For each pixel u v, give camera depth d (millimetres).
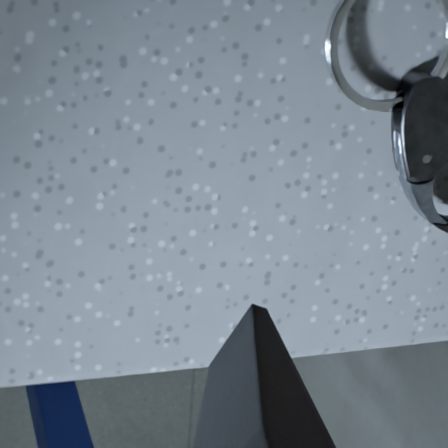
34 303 190
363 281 224
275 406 67
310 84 190
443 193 220
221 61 178
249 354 72
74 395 496
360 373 1021
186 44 173
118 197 185
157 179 187
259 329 74
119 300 198
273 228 205
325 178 204
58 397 489
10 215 177
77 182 179
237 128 188
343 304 226
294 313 221
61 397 490
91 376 206
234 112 186
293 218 206
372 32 189
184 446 1413
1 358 193
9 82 162
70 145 174
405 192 208
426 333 243
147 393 1329
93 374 206
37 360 197
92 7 161
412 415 912
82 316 197
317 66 188
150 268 198
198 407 1383
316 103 193
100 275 193
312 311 223
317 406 1149
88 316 197
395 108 194
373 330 234
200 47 175
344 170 205
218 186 194
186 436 1404
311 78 189
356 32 187
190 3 169
